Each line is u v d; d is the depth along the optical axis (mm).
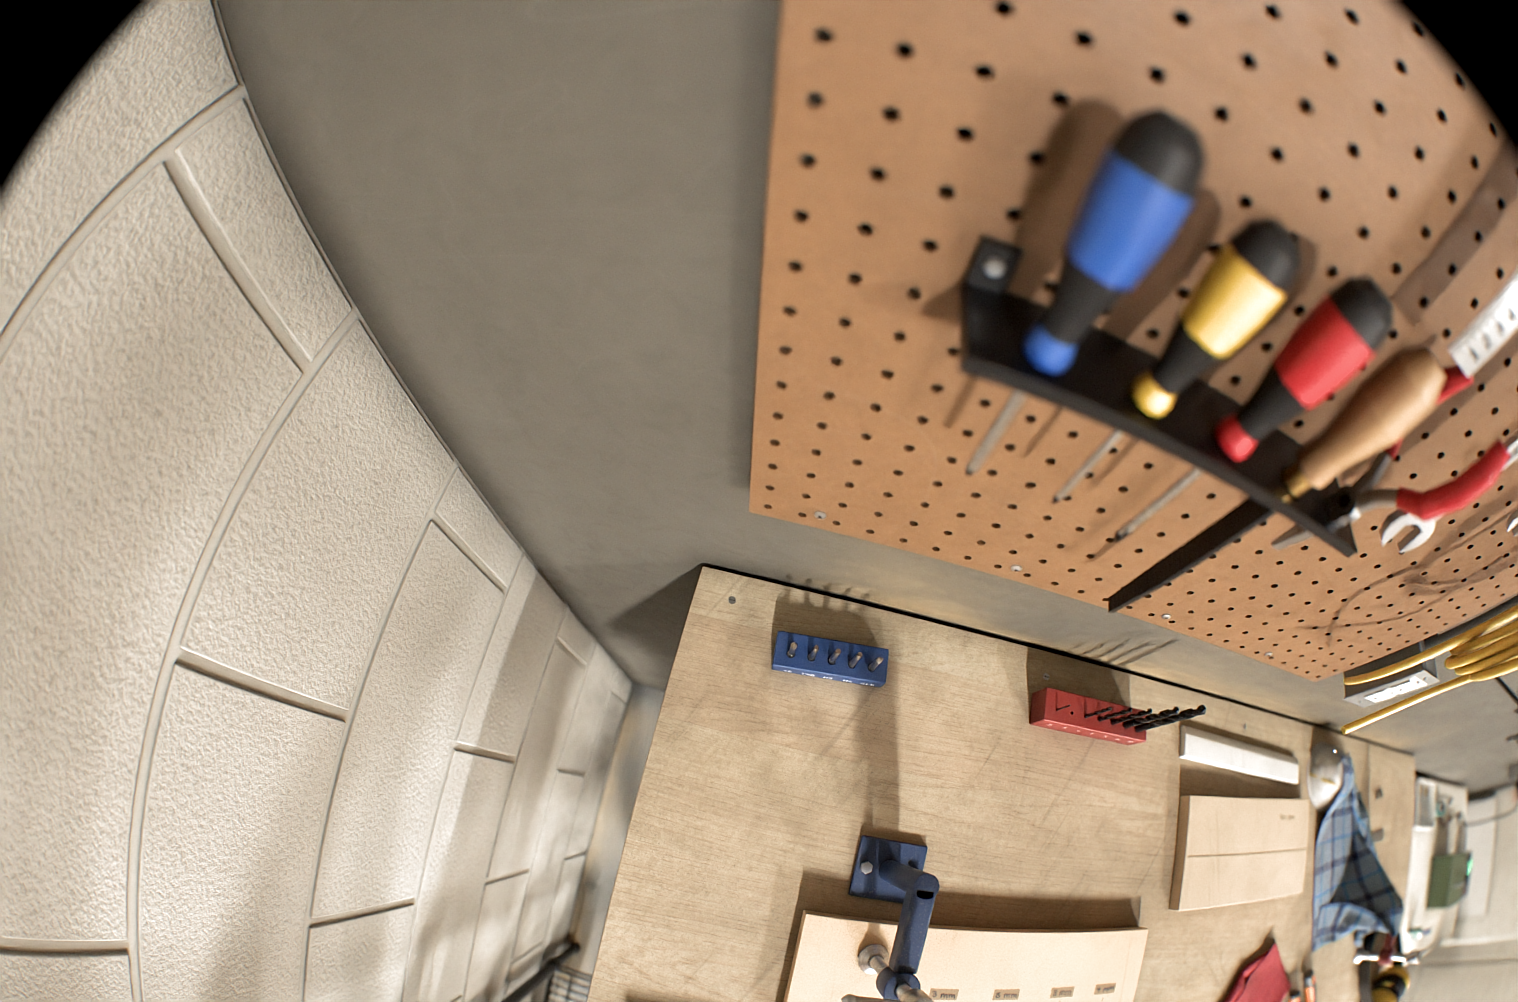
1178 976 433
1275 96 52
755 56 122
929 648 550
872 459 307
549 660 818
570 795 1054
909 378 240
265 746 270
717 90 138
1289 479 157
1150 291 150
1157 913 461
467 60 115
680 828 477
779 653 518
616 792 1323
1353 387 129
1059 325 142
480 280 247
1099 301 125
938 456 288
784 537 477
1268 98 55
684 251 220
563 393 343
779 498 372
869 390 255
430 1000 520
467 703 588
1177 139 68
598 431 380
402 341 302
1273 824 479
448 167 170
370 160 157
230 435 198
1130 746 526
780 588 561
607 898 1231
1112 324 172
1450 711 349
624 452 401
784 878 468
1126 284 116
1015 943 435
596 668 1069
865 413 271
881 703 528
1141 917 460
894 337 220
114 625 134
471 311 272
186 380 151
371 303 263
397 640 427
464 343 301
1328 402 145
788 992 415
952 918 461
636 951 435
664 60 125
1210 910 460
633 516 503
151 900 143
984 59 93
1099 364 168
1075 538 321
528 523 573
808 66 110
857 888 462
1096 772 515
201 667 209
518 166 174
